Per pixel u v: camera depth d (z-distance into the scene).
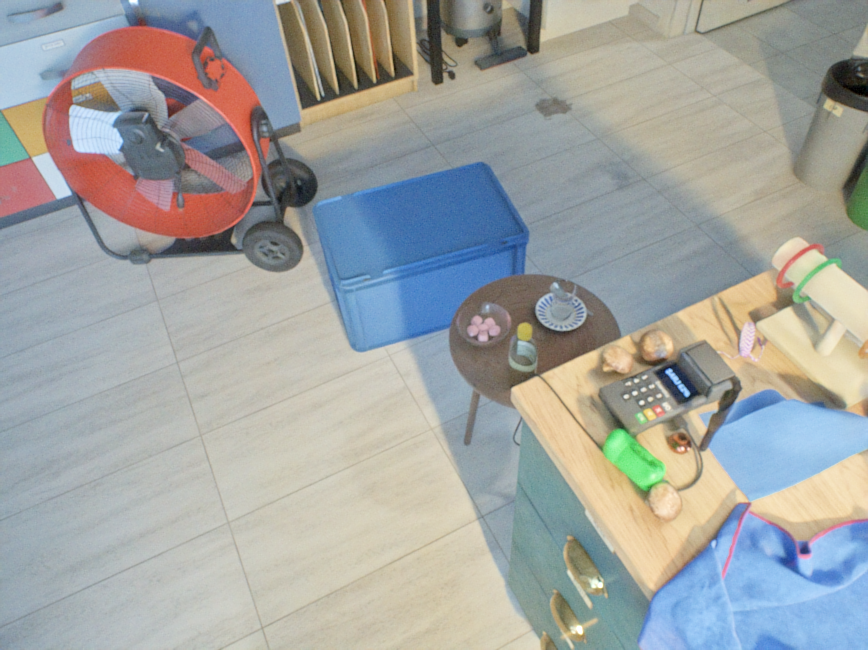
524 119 2.891
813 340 0.963
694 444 0.873
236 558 1.746
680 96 2.942
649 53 3.173
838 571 0.764
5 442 2.001
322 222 2.064
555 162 2.698
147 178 2.140
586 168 2.665
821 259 0.896
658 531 0.814
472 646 1.586
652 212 2.488
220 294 2.335
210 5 2.323
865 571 0.770
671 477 0.857
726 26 3.295
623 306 2.213
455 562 1.712
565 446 0.892
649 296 2.234
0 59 2.148
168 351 2.187
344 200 2.124
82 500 1.870
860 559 0.767
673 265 2.316
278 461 1.917
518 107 2.949
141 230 2.564
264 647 1.606
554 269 2.332
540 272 2.326
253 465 1.913
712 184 2.569
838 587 0.745
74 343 2.228
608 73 3.083
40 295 2.374
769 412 0.874
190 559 1.750
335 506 1.823
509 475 1.855
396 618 1.633
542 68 3.136
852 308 0.853
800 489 0.838
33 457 1.964
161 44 1.965
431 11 2.815
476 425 1.959
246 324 2.243
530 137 2.809
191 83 1.930
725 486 0.846
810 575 0.758
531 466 1.052
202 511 1.832
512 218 2.034
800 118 2.802
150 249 2.495
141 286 2.378
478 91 3.042
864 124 2.266
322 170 2.738
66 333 2.257
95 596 1.702
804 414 0.854
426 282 2.002
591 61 3.154
